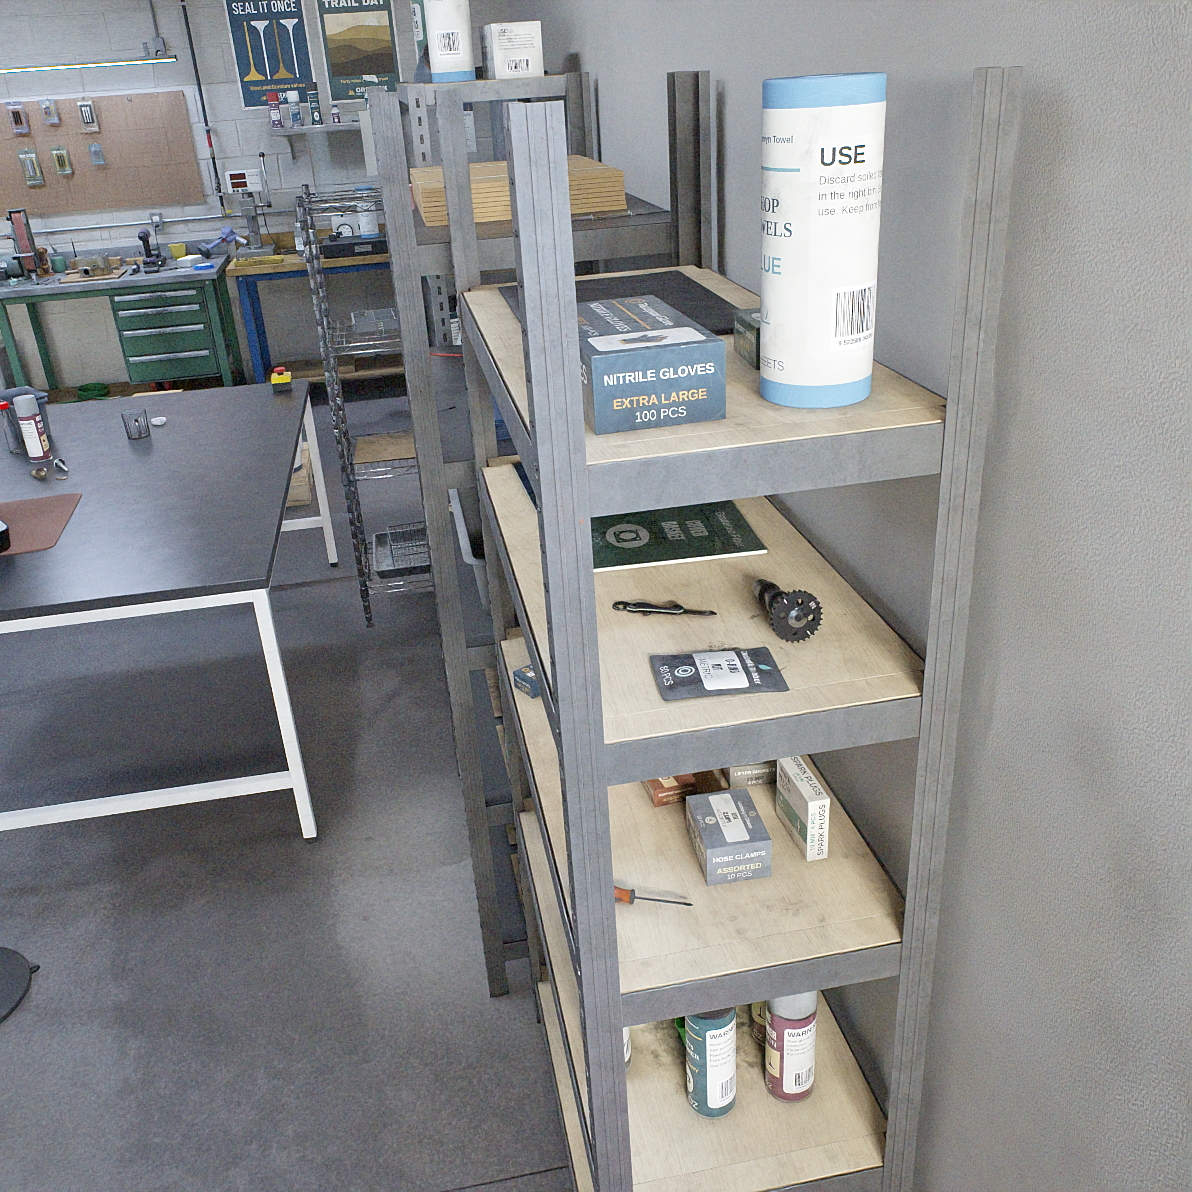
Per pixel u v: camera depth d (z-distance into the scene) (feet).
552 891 6.214
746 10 4.885
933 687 3.569
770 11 4.608
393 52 21.620
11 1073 7.575
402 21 21.435
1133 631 2.774
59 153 21.146
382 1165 6.758
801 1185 4.524
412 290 5.779
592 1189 6.098
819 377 3.334
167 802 9.229
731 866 4.357
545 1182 6.587
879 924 4.134
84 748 11.278
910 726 3.633
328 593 14.293
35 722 11.809
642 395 3.256
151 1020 7.927
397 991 8.030
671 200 5.826
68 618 8.417
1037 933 3.452
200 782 10.597
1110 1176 3.223
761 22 4.726
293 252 21.933
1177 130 2.390
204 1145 6.965
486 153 22.704
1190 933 2.713
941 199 3.426
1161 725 2.715
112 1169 6.851
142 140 21.410
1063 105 2.767
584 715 3.376
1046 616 3.158
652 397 3.266
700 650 3.952
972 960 3.932
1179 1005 2.795
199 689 12.232
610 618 4.221
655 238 5.902
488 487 5.620
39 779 10.817
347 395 23.085
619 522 5.040
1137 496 2.688
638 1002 3.930
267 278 21.015
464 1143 6.861
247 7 20.864
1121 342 2.670
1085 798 3.087
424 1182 6.637
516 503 5.388
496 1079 7.278
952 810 3.928
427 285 11.656
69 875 9.458
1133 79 2.505
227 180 21.389
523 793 7.025
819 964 4.014
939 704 3.605
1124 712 2.856
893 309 3.855
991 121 2.846
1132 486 2.702
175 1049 7.674
